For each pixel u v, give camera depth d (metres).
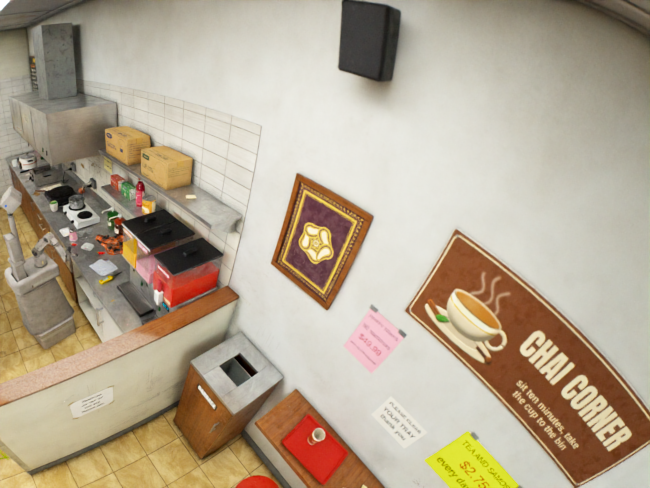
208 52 1.343
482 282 0.563
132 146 2.082
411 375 0.886
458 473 0.640
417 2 0.435
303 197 1.210
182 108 1.721
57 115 2.218
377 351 1.039
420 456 0.837
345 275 1.114
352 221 1.017
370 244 0.974
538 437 0.336
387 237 0.894
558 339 0.310
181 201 1.738
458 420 0.671
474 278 0.589
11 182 5.252
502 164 0.420
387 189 0.836
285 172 1.260
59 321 3.065
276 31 0.957
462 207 0.586
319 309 1.317
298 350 1.518
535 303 0.387
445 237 0.671
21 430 1.632
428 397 0.810
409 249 0.817
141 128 2.210
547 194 0.307
